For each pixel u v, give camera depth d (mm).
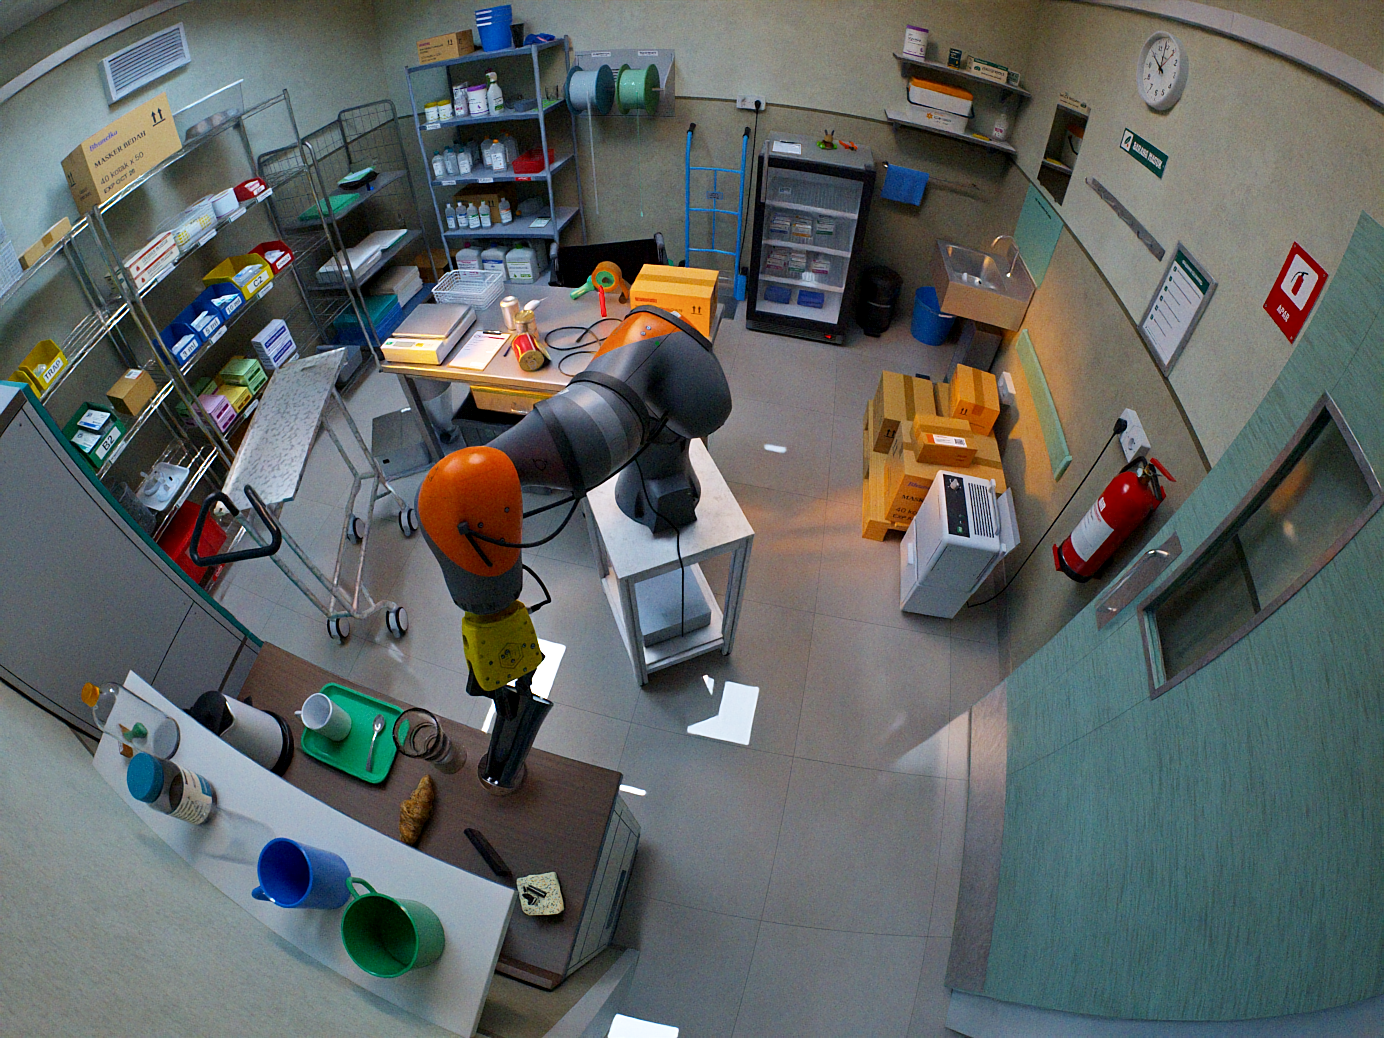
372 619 2206
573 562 2390
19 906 109
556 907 836
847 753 1890
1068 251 1809
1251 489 701
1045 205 1998
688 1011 1351
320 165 2598
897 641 2154
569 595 2294
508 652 725
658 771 1867
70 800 342
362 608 2237
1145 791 842
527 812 980
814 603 2266
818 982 1396
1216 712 698
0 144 551
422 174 3424
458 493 598
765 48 2397
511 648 728
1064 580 1684
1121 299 1421
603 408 728
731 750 1912
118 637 736
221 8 1316
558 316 2037
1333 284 422
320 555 2400
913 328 3374
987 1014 1060
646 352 795
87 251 1300
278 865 456
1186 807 693
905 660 2102
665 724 1973
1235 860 501
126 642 758
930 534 1963
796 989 1386
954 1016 1217
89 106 935
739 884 1622
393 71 2738
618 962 1178
